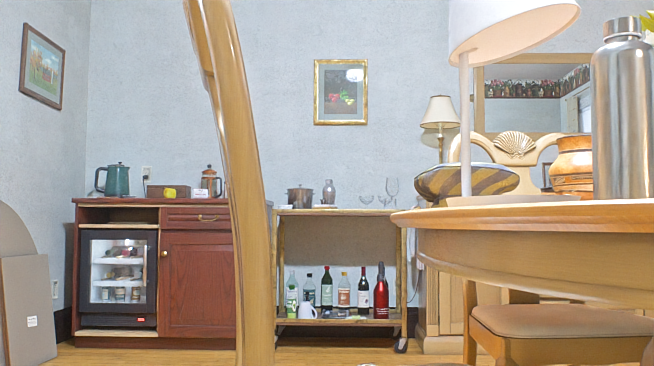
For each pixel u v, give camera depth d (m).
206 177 3.836
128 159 4.060
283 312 3.857
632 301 0.549
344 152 4.008
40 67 3.434
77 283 3.529
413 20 4.047
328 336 3.918
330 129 4.022
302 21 4.075
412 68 4.027
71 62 3.853
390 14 4.056
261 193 0.643
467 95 0.906
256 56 4.072
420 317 3.790
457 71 4.015
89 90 4.100
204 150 4.044
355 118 4.006
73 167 3.889
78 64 3.954
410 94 4.017
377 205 3.978
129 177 4.051
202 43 0.788
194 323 3.456
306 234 3.983
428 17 4.045
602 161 0.685
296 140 4.025
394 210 3.489
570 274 0.621
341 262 3.963
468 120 0.904
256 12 4.091
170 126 4.063
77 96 3.942
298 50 4.064
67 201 3.806
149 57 4.099
